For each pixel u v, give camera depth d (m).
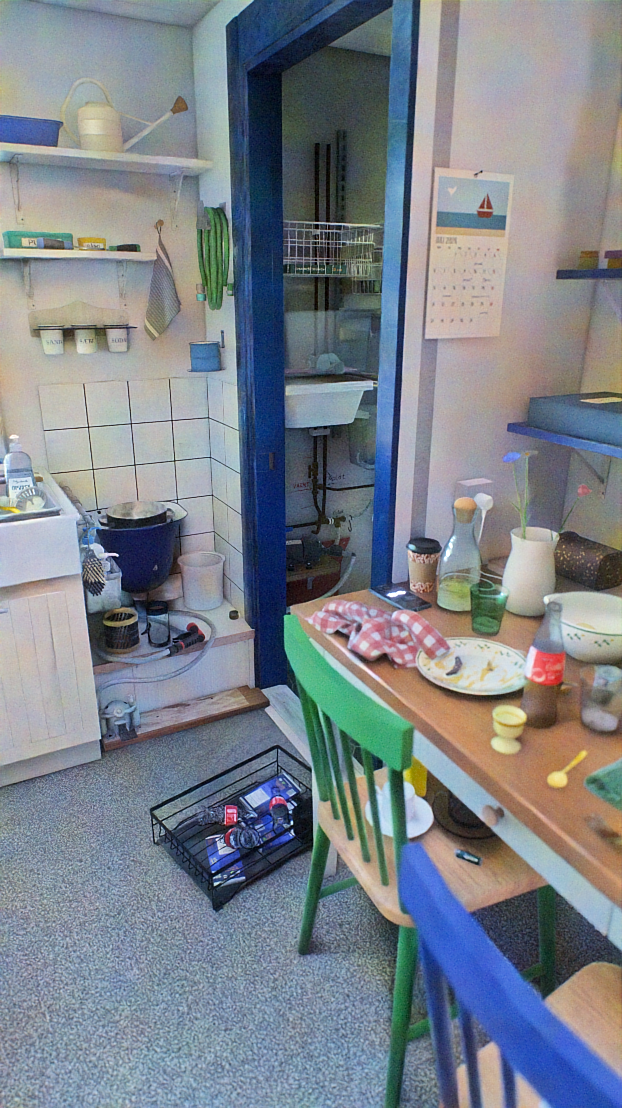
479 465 1.722
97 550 2.198
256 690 2.606
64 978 1.538
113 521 2.447
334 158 2.527
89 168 2.235
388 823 1.336
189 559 2.809
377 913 1.701
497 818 1.058
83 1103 1.301
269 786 2.041
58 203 2.226
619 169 1.600
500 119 1.447
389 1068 1.248
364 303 2.766
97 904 1.724
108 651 2.424
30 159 2.087
